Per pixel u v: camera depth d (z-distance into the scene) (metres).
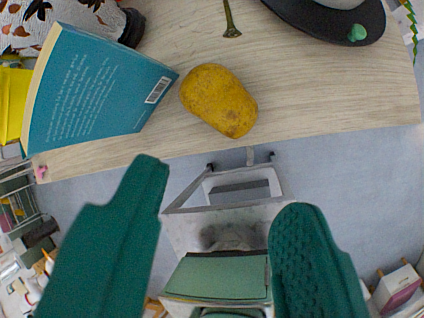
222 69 0.169
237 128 0.173
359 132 0.851
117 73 0.135
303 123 0.212
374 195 0.902
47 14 0.064
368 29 0.128
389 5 0.442
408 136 0.726
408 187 0.794
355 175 0.917
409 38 0.280
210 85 0.164
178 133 0.256
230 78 0.169
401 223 0.860
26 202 1.939
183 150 0.261
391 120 0.171
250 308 0.254
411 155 0.743
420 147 0.696
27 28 0.056
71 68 0.088
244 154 1.065
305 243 0.051
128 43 0.208
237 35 0.199
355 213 0.968
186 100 0.174
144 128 0.268
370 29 0.126
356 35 0.123
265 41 0.195
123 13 0.171
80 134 0.150
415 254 0.832
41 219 2.274
